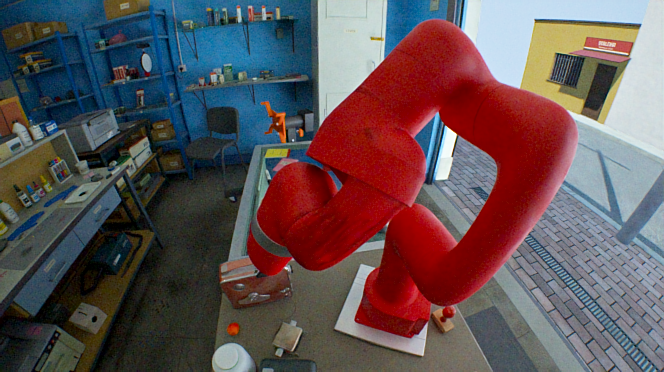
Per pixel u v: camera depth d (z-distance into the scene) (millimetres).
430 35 187
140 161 2010
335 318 469
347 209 195
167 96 2112
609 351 858
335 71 2046
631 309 1031
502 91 194
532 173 160
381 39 1946
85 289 1088
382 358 390
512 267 1553
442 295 240
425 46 188
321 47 1912
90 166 2364
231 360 300
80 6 1599
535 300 1277
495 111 192
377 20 1848
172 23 1986
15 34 1315
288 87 2623
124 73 1915
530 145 159
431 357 383
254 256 296
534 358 956
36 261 606
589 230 1799
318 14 1755
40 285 614
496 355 1017
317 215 212
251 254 300
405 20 2394
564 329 1057
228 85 2170
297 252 221
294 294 520
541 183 160
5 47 1493
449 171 2867
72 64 1859
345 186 201
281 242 260
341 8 1754
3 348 531
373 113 205
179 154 2556
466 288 225
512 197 173
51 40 1626
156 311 1241
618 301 1113
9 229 721
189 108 2515
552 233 1825
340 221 198
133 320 1155
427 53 188
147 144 2132
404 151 190
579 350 921
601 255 1508
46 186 1000
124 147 1858
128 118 2390
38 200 932
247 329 438
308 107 2793
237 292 444
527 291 1349
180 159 2539
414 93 197
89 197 1003
